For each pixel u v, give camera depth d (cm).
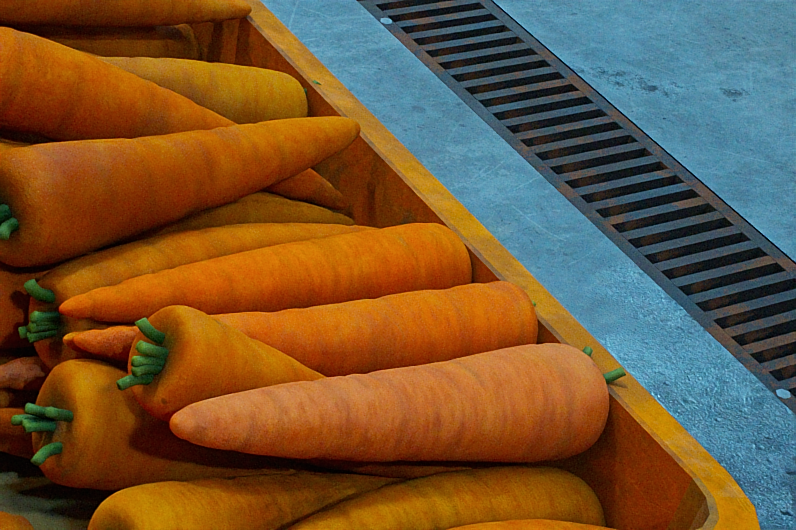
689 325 182.0
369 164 70.2
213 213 65.9
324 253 61.2
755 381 176.5
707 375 176.1
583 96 214.3
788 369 179.7
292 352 57.7
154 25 73.8
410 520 54.8
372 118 72.3
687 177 203.6
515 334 61.6
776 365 179.1
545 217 193.1
